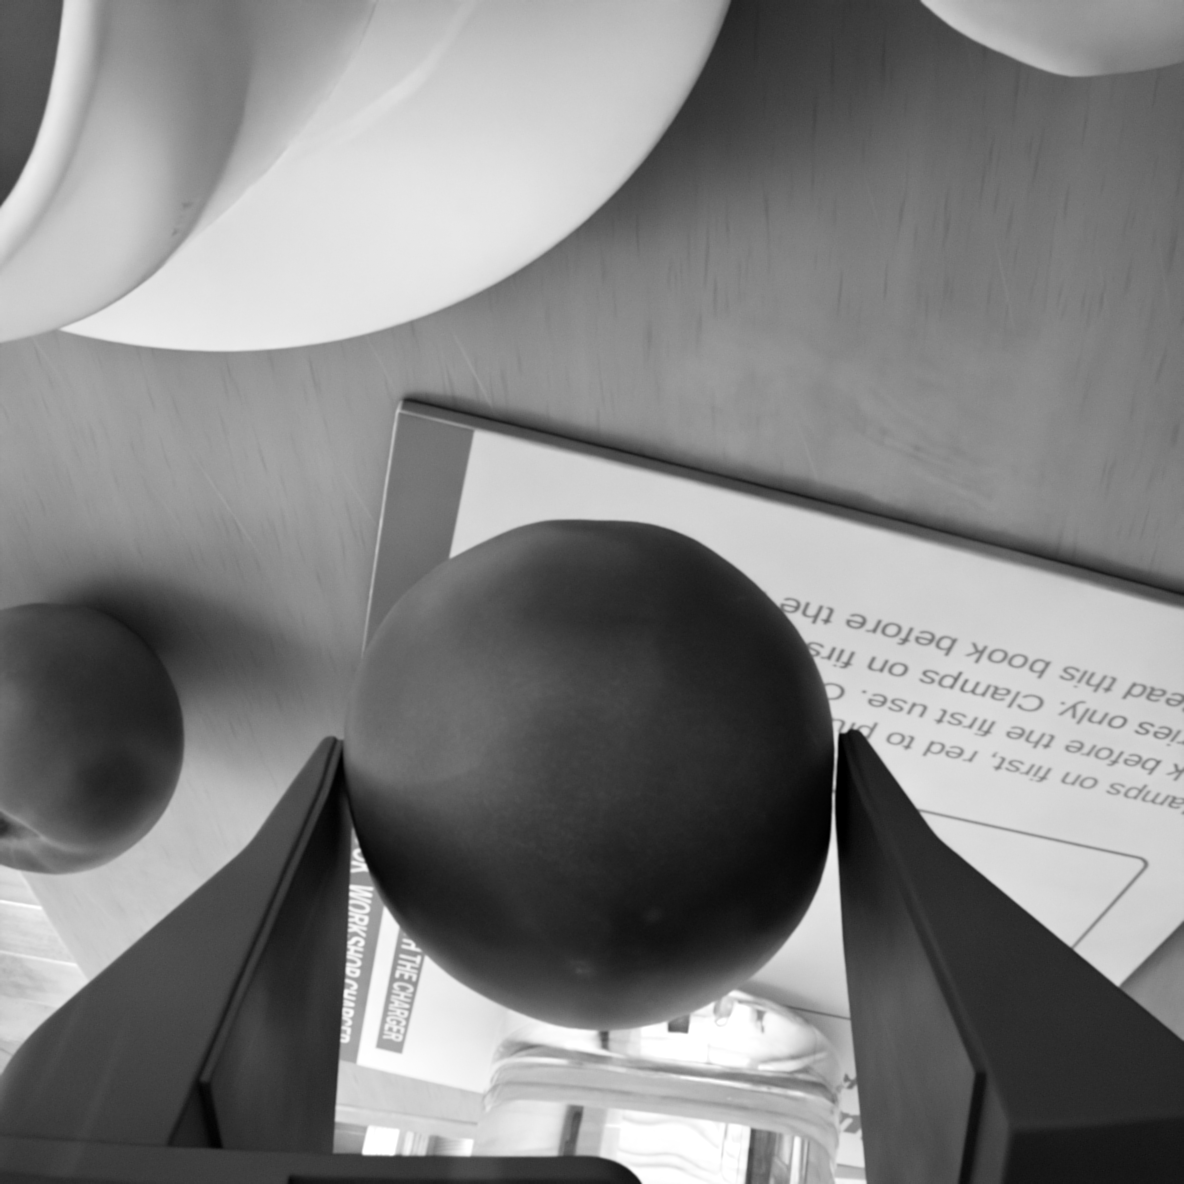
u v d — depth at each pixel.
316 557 0.333
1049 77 0.227
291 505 0.322
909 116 0.236
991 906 0.163
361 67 0.227
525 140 0.225
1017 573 0.301
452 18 0.217
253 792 0.406
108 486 0.325
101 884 0.459
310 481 0.316
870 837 0.182
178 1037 0.144
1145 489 0.285
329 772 0.194
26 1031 3.023
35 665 0.319
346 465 0.311
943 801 0.360
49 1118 0.132
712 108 0.240
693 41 0.207
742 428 0.289
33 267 0.166
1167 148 0.232
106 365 0.299
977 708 0.333
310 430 0.305
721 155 0.247
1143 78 0.224
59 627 0.328
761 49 0.231
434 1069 0.511
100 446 0.317
